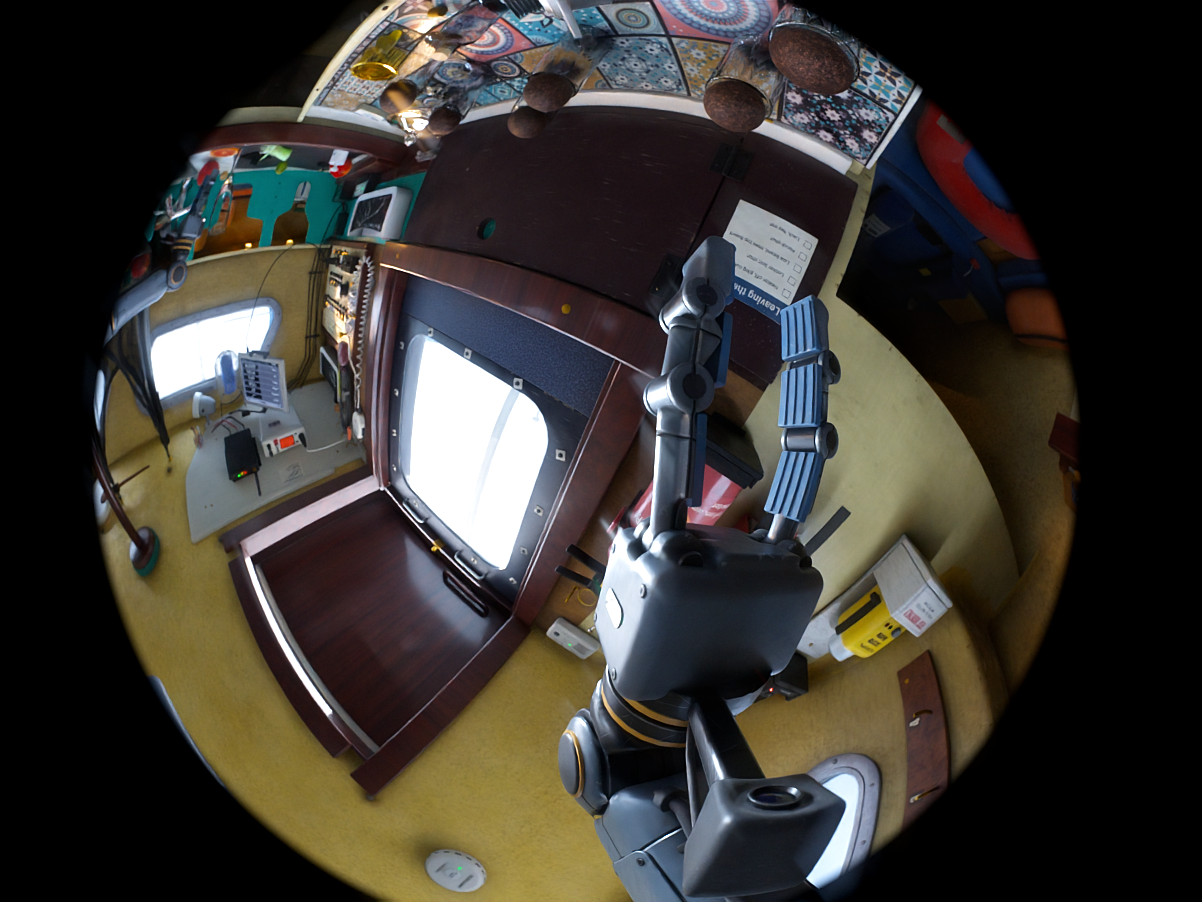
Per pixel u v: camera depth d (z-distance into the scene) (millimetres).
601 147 213
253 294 386
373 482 751
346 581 535
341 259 528
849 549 253
